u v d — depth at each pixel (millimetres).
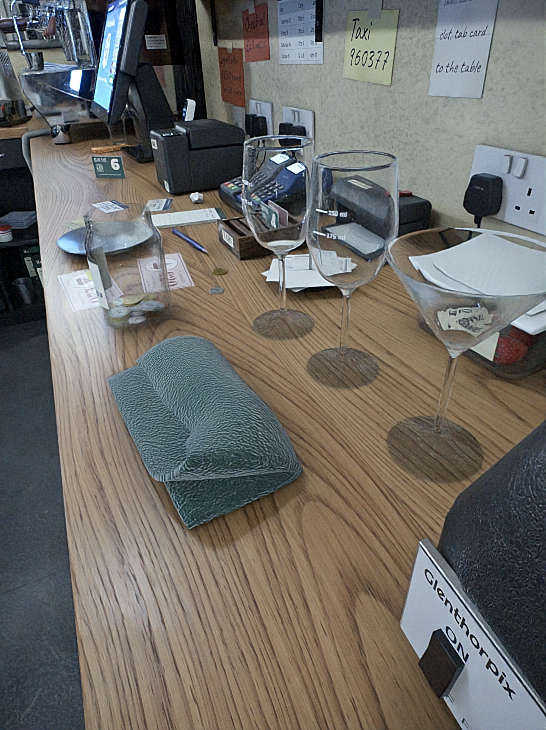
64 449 397
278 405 436
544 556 158
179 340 468
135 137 1800
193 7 1484
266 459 337
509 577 168
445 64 656
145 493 355
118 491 357
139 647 264
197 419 376
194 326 565
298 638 265
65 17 1685
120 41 1123
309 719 233
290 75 1053
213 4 1335
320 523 328
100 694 245
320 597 284
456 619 190
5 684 1148
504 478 182
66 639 1232
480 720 191
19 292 2603
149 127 1350
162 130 1080
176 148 1012
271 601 283
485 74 603
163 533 325
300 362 494
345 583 291
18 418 1986
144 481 365
